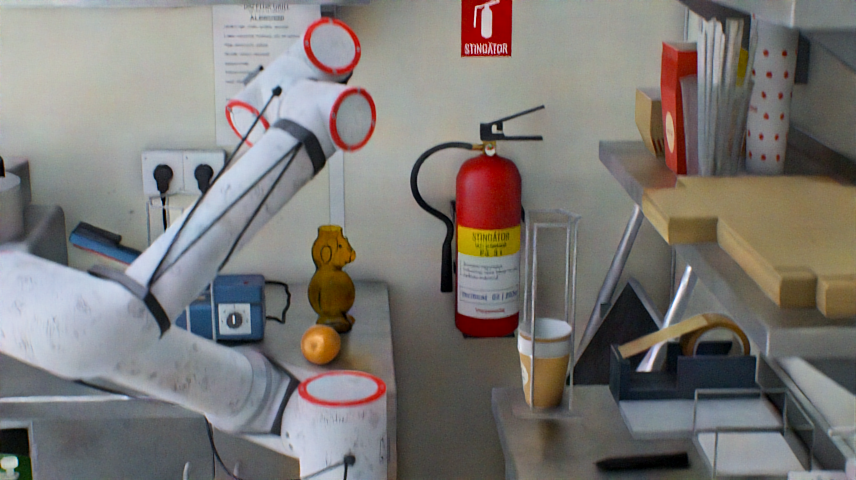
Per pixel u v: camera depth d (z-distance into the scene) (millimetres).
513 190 2578
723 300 1356
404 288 2754
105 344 1422
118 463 2206
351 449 1717
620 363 2029
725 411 2007
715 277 1385
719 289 1371
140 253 2360
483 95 2652
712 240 1481
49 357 1437
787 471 1819
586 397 2091
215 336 2271
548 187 2712
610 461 1839
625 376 2033
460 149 2680
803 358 1289
